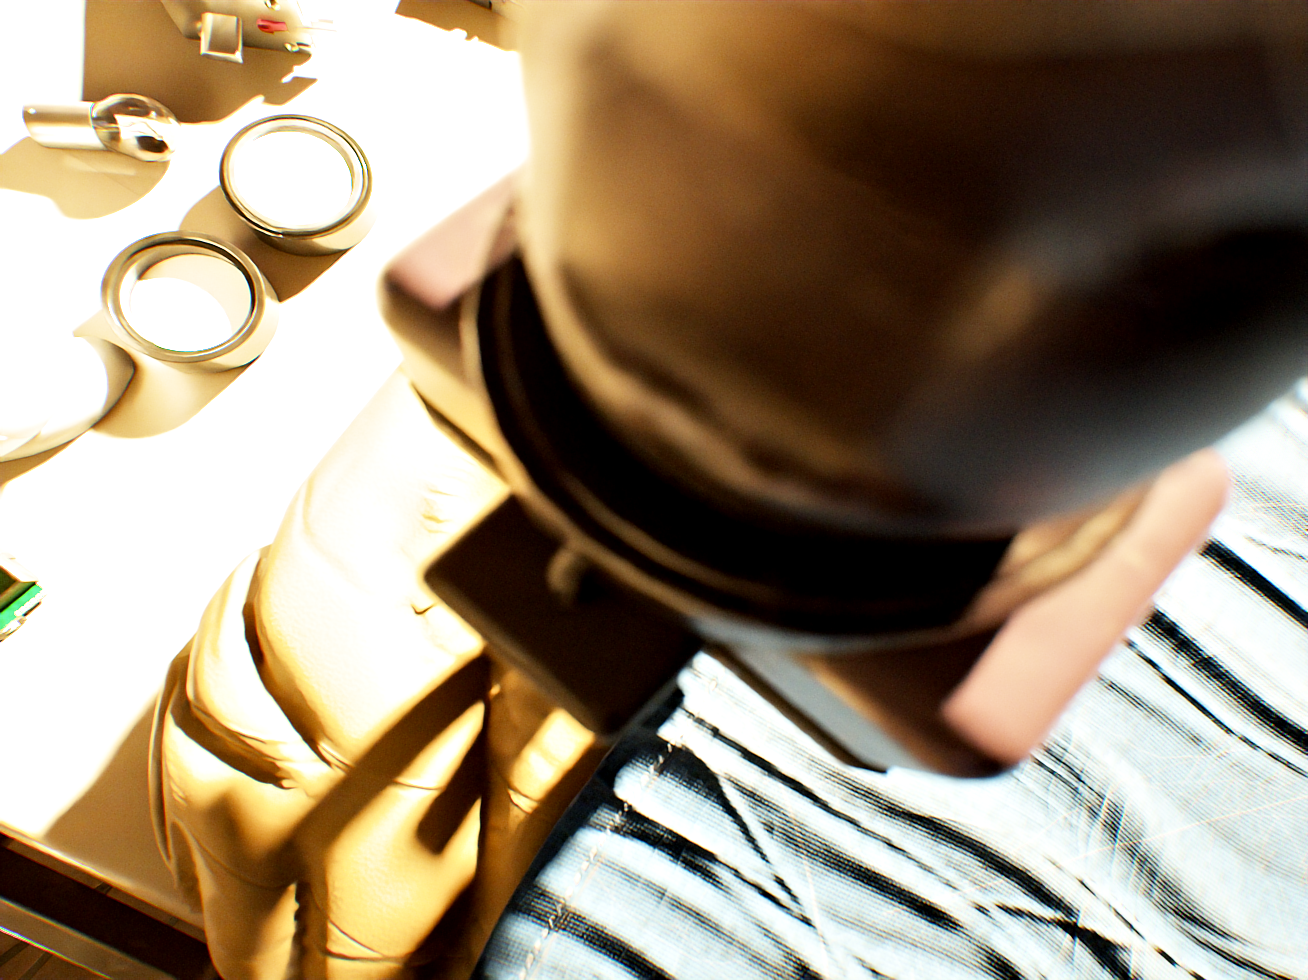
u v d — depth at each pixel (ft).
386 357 0.929
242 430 0.895
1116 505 0.227
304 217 0.871
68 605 0.851
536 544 0.291
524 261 0.243
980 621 0.214
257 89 0.929
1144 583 0.263
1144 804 0.745
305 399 0.909
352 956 0.661
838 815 0.696
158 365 0.886
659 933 0.662
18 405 0.713
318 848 0.657
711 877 0.673
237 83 0.926
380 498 0.674
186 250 0.859
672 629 0.283
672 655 0.281
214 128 0.917
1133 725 0.755
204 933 3.191
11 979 3.075
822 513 0.172
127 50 0.909
